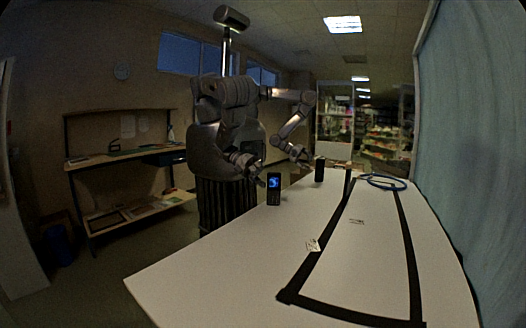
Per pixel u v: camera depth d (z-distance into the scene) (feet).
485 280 0.504
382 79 16.229
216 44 10.086
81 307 2.181
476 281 0.610
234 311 0.898
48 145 3.582
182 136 9.229
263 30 9.355
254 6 6.712
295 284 1.123
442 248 1.216
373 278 1.091
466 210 1.089
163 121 8.093
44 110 3.140
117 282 3.436
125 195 6.891
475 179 0.992
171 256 1.328
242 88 1.624
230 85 1.565
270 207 2.358
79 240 4.527
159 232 6.153
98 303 2.559
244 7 6.776
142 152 5.282
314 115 20.461
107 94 5.416
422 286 0.882
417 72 2.926
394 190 2.966
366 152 24.473
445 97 1.716
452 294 0.686
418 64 2.864
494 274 0.426
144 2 4.799
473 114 1.011
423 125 3.019
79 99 4.398
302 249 1.515
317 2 5.999
